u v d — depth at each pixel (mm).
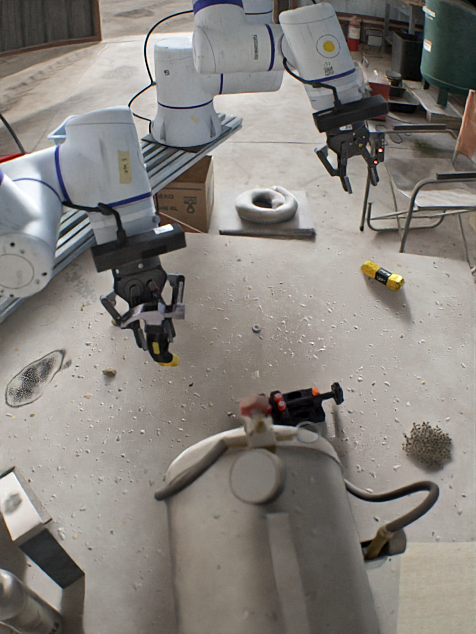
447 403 847
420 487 558
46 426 822
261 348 938
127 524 708
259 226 2630
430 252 2548
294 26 752
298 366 908
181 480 526
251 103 3858
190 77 1250
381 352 929
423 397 857
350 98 817
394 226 2699
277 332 964
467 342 943
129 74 4449
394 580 640
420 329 968
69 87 4291
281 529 433
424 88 3999
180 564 505
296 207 2675
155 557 674
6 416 833
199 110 1331
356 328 970
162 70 1247
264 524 481
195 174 2717
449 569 641
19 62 5163
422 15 4040
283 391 871
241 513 493
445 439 797
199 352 932
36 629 519
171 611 620
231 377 893
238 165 3138
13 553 666
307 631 368
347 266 1095
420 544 674
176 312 735
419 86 4078
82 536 692
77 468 770
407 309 1005
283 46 839
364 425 822
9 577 489
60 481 753
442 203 2095
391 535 517
